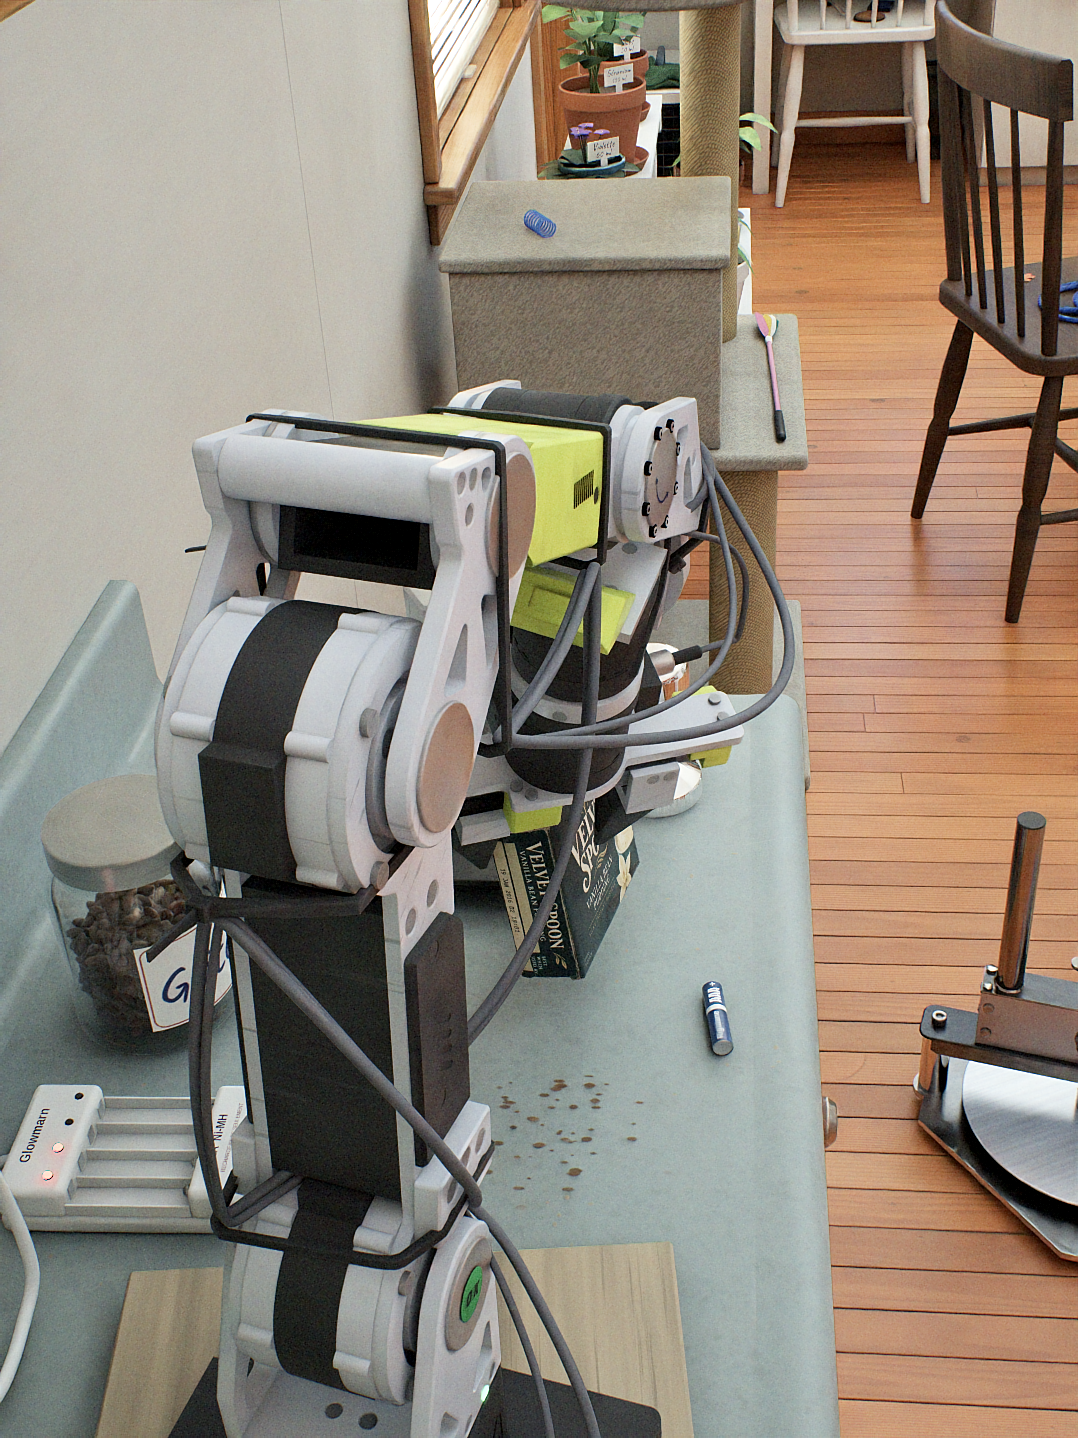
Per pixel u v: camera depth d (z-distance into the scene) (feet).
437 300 7.699
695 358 6.880
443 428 1.779
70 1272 2.486
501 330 6.889
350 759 1.433
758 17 14.641
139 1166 2.595
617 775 2.445
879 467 10.743
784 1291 2.394
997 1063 6.013
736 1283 2.412
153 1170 2.587
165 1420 2.209
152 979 2.747
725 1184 2.561
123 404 3.726
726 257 6.609
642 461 1.975
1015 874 5.612
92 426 3.546
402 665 1.506
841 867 7.486
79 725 3.329
